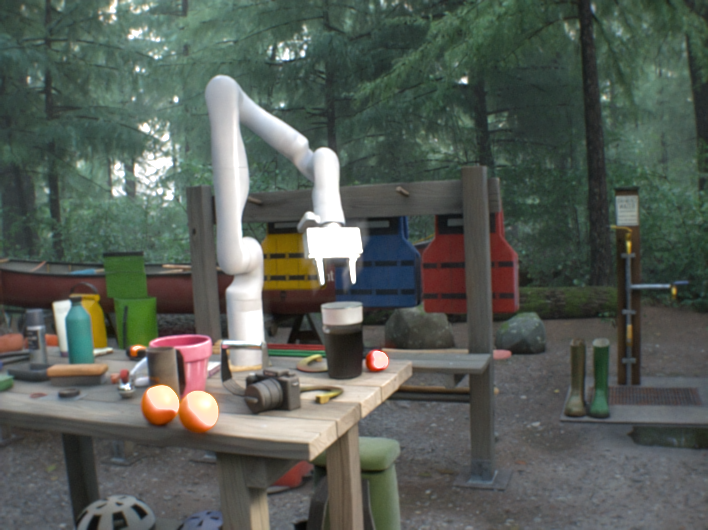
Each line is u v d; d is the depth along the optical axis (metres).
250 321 1.841
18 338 3.937
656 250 8.028
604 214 6.938
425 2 10.036
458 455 3.296
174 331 6.808
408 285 3.122
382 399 1.617
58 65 12.552
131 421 1.416
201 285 3.348
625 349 4.199
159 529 2.099
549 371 4.758
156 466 3.334
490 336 2.902
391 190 3.058
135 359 2.010
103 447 3.627
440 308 3.071
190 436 1.345
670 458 3.021
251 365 1.849
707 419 3.446
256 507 1.366
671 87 19.052
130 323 3.507
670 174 13.571
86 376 1.735
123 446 3.397
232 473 1.352
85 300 3.662
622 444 3.252
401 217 3.134
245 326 1.838
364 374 1.734
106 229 11.876
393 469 2.169
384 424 3.841
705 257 6.886
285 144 1.819
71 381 1.735
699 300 6.674
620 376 4.225
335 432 1.363
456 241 3.040
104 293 5.302
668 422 3.464
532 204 9.004
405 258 3.124
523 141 9.339
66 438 2.195
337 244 1.769
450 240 3.049
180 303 5.097
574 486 2.820
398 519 2.181
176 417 1.436
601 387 3.745
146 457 3.461
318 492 2.133
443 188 2.974
